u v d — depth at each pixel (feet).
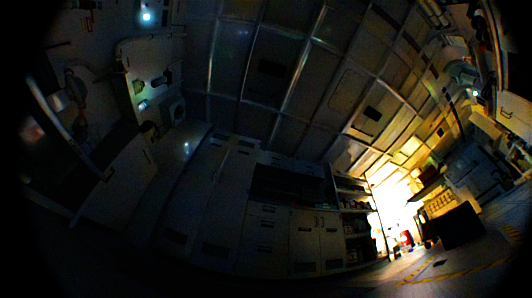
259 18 3.134
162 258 2.036
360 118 5.780
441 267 0.732
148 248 1.960
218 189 4.215
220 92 5.290
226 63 4.414
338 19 3.008
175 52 3.474
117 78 1.434
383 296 0.876
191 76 4.671
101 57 0.900
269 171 6.838
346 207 5.569
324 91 5.098
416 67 3.330
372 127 6.045
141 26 1.373
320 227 4.289
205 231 3.071
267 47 4.014
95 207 0.985
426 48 2.633
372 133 6.303
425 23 1.918
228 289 1.706
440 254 1.261
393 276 1.554
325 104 5.502
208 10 2.794
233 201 4.112
